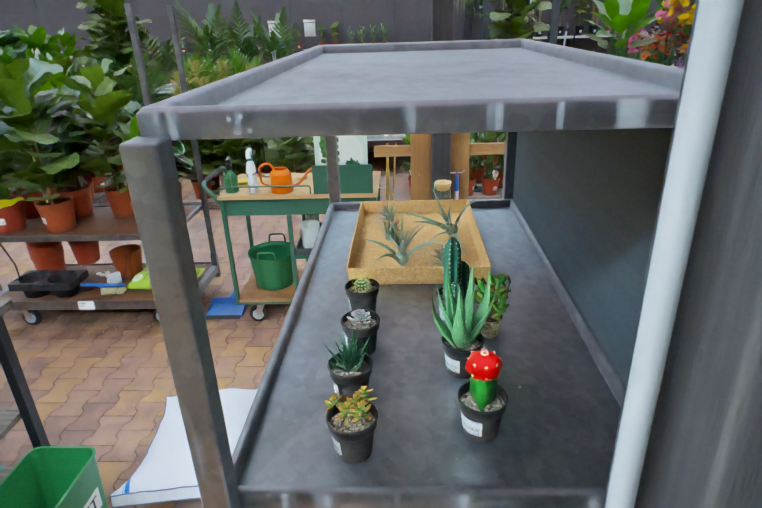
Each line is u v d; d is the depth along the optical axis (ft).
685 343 0.876
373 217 3.898
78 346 10.700
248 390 8.678
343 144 9.694
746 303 0.716
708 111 0.719
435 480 1.750
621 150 2.069
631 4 17.452
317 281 3.100
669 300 0.836
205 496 1.543
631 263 1.993
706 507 0.829
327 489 1.658
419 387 2.190
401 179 20.891
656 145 1.780
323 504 1.664
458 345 2.183
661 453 0.965
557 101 1.157
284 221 16.954
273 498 1.661
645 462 1.031
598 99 1.155
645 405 0.920
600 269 2.313
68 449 6.147
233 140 17.633
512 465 1.798
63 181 10.672
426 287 2.990
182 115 1.191
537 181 3.394
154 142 1.139
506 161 4.082
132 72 21.559
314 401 2.130
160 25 34.225
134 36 8.908
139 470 6.788
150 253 1.233
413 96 1.657
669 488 0.937
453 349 2.151
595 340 2.359
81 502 5.823
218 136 1.207
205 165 17.769
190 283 1.299
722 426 0.776
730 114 0.745
